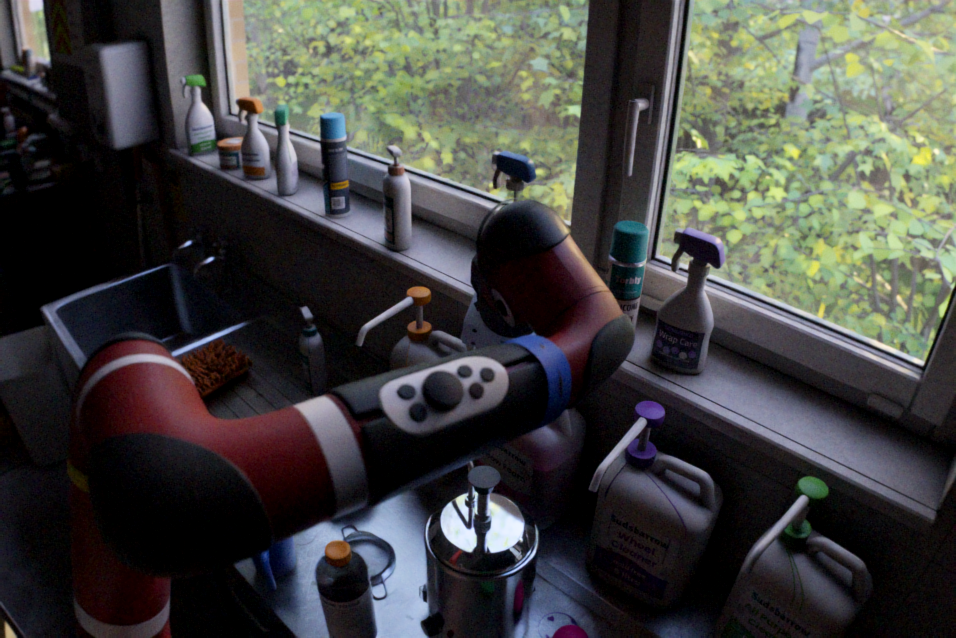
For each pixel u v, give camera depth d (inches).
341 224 62.45
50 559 83.12
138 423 16.19
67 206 117.48
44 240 116.11
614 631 42.63
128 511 14.47
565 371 21.81
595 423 48.51
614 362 23.60
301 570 46.10
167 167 90.29
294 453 16.72
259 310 78.29
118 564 21.43
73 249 121.71
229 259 79.64
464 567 36.22
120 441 15.57
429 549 37.84
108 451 15.47
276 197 68.63
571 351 22.29
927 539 32.68
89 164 105.01
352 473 17.44
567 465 45.96
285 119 65.06
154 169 91.23
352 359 68.88
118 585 21.68
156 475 14.90
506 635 39.86
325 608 37.77
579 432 45.40
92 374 18.15
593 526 42.95
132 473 14.85
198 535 14.98
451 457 19.43
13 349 100.18
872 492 33.32
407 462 18.33
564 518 49.27
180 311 92.14
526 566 37.17
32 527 87.73
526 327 29.80
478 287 30.61
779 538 34.96
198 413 17.45
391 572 46.55
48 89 135.73
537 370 21.16
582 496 51.34
